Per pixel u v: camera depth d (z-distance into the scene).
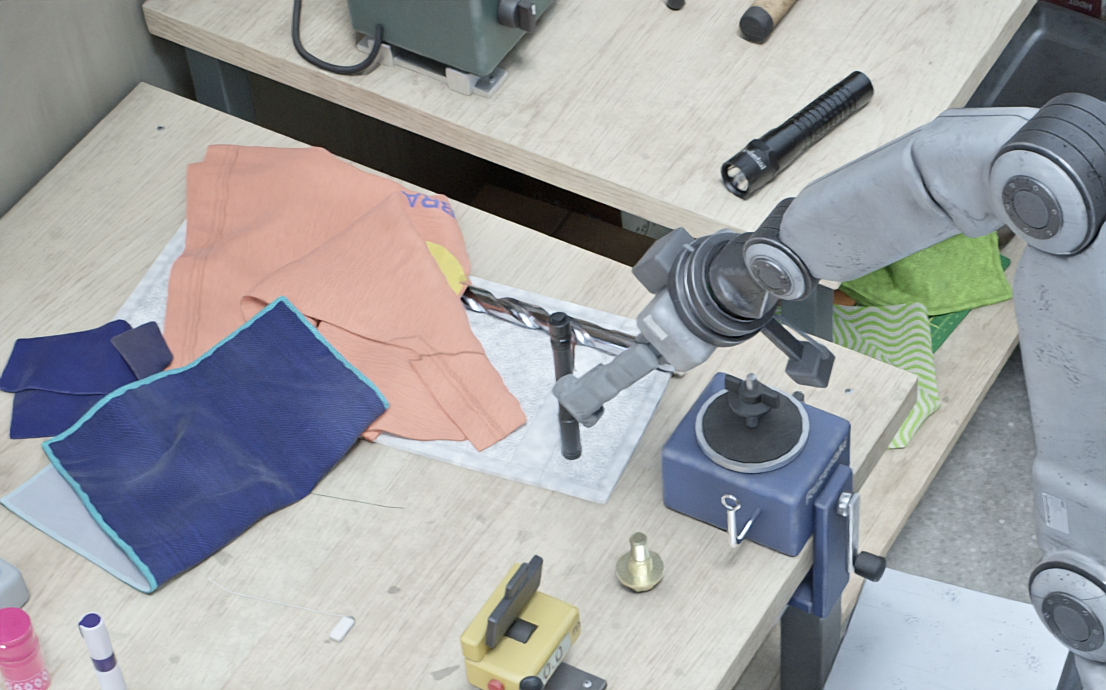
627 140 2.033
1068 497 1.533
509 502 1.881
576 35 2.107
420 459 1.903
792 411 1.851
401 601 1.821
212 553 1.834
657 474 1.903
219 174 2.054
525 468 1.896
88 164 2.076
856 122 2.058
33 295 1.986
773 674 2.475
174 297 1.979
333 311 1.954
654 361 1.677
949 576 2.818
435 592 1.827
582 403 1.721
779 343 1.684
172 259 2.010
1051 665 2.012
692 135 2.040
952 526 2.862
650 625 1.817
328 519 1.864
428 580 1.834
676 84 2.076
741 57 2.099
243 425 1.904
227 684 1.771
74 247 2.019
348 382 1.904
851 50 2.110
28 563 1.828
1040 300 1.442
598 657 1.798
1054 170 1.360
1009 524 2.867
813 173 2.019
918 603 2.044
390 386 1.920
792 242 1.550
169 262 2.008
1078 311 1.428
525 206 2.638
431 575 1.837
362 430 1.887
